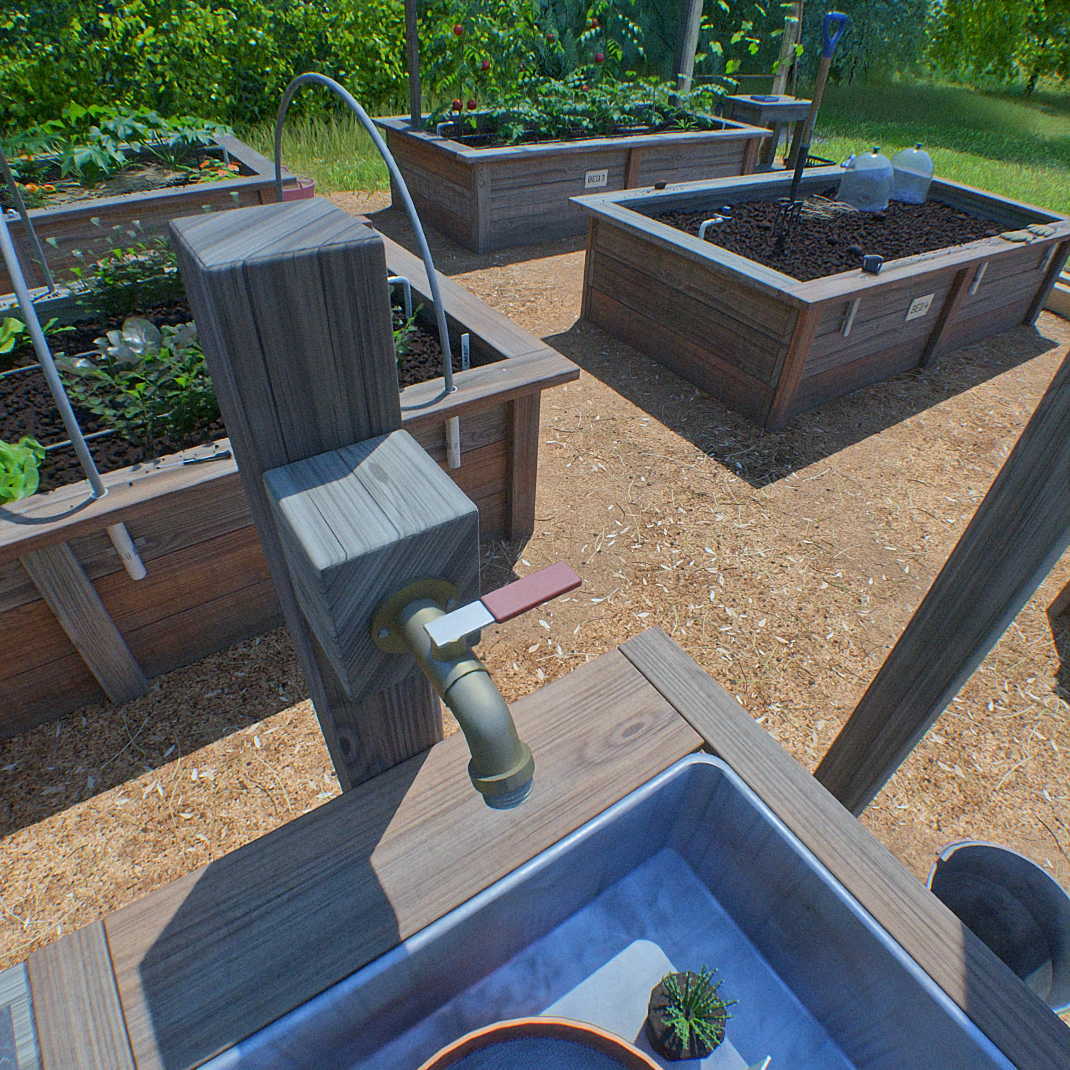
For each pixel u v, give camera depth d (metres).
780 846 0.572
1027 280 3.421
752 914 0.652
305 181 4.303
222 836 1.374
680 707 0.664
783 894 0.594
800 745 1.599
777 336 2.476
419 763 0.607
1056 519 0.661
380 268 0.330
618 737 0.636
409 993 0.541
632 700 0.669
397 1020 0.569
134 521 1.400
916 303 2.818
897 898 0.528
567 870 0.583
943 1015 0.467
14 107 5.292
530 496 2.041
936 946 0.499
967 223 3.645
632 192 3.181
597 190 4.346
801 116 5.275
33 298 2.021
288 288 0.310
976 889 1.225
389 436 0.384
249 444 0.348
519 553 2.077
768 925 0.634
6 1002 0.440
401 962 0.484
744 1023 0.616
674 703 0.668
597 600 1.940
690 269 2.715
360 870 0.532
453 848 0.549
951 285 2.935
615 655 0.711
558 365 1.776
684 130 4.980
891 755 0.960
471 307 2.045
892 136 8.378
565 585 0.337
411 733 0.592
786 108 5.122
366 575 0.320
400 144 4.431
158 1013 0.445
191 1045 0.433
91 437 1.580
